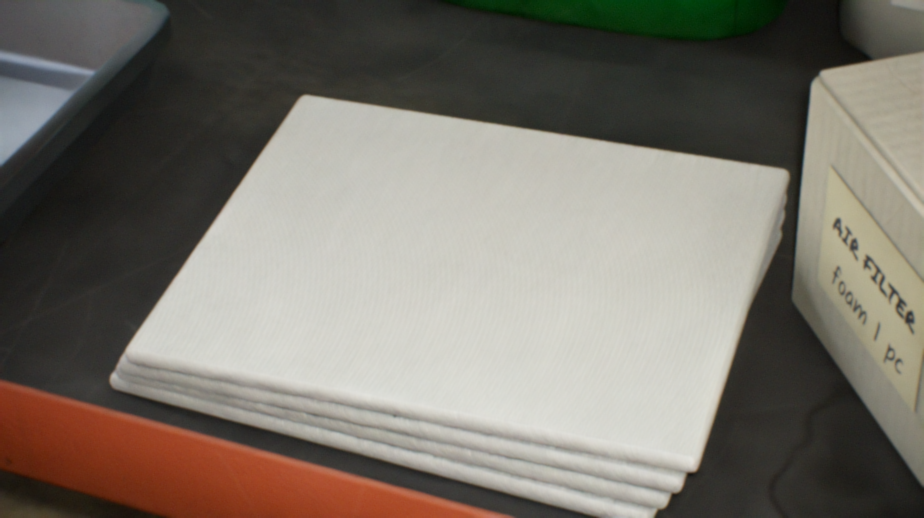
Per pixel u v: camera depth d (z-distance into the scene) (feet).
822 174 2.245
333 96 2.810
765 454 2.205
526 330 2.242
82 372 2.342
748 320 2.392
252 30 2.960
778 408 2.265
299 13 2.997
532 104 2.782
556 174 2.485
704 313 2.259
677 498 2.153
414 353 2.214
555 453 2.115
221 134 2.739
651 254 2.350
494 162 2.509
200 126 2.756
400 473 2.194
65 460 2.203
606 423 2.115
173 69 2.877
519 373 2.183
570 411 2.132
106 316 2.426
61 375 2.339
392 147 2.541
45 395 2.156
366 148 2.540
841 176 2.195
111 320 2.419
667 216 2.409
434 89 2.819
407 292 2.302
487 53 2.893
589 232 2.387
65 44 2.854
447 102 2.791
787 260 2.485
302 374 2.190
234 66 2.880
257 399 2.211
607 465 2.100
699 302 2.275
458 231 2.394
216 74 2.864
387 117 2.596
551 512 2.140
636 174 2.481
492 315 2.265
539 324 2.250
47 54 2.874
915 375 2.104
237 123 2.760
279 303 2.291
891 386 2.176
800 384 2.297
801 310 2.387
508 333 2.239
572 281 2.312
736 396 2.283
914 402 2.119
